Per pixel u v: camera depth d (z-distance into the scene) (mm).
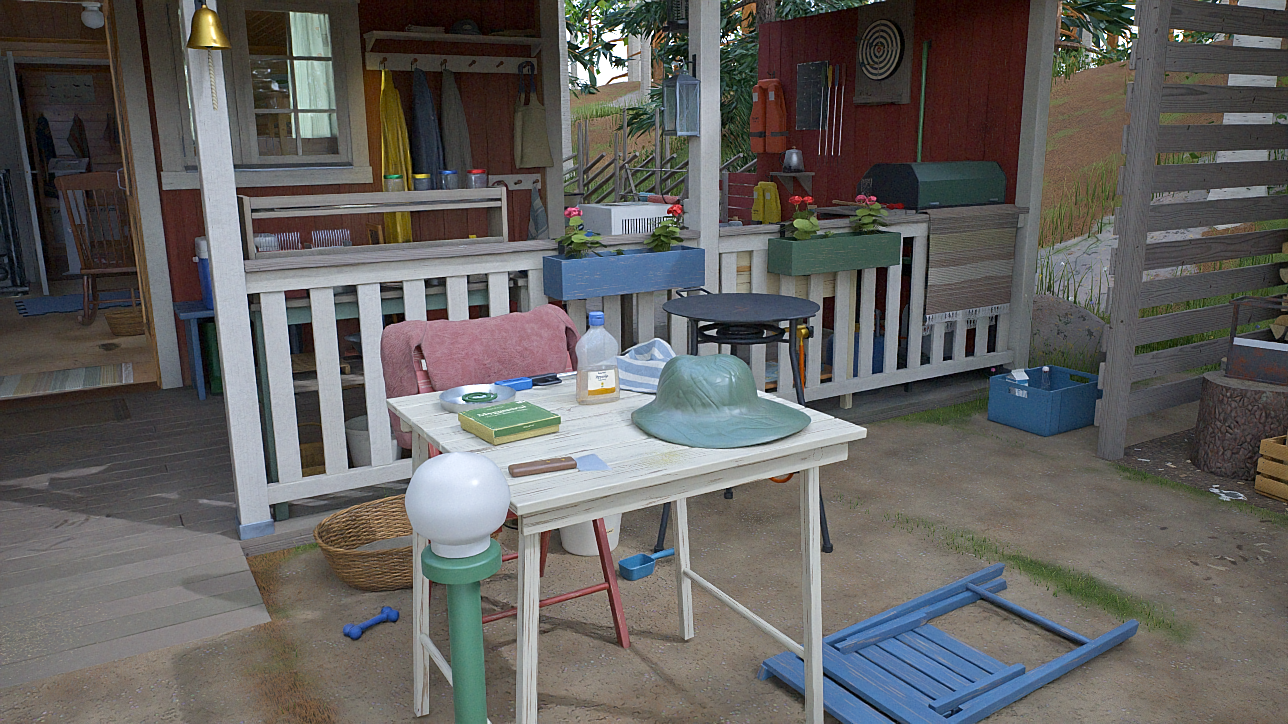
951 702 2047
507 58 5522
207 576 2768
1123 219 3505
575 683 2206
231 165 2812
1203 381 3572
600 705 2119
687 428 1689
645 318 3698
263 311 2969
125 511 3276
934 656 2272
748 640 2385
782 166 6357
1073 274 6711
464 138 5270
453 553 1280
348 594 2654
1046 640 2368
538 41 5412
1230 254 3952
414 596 2023
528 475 1514
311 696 2167
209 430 4190
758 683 2197
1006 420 4106
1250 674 2209
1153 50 3332
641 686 2191
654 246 3546
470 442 1683
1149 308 5681
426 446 1957
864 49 5514
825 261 3844
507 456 1606
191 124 4956
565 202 6231
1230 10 3630
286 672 2267
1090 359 4947
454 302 3285
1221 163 3792
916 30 5223
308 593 2663
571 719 2069
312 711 2110
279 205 2970
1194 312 3894
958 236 4443
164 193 4760
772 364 4521
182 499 3380
